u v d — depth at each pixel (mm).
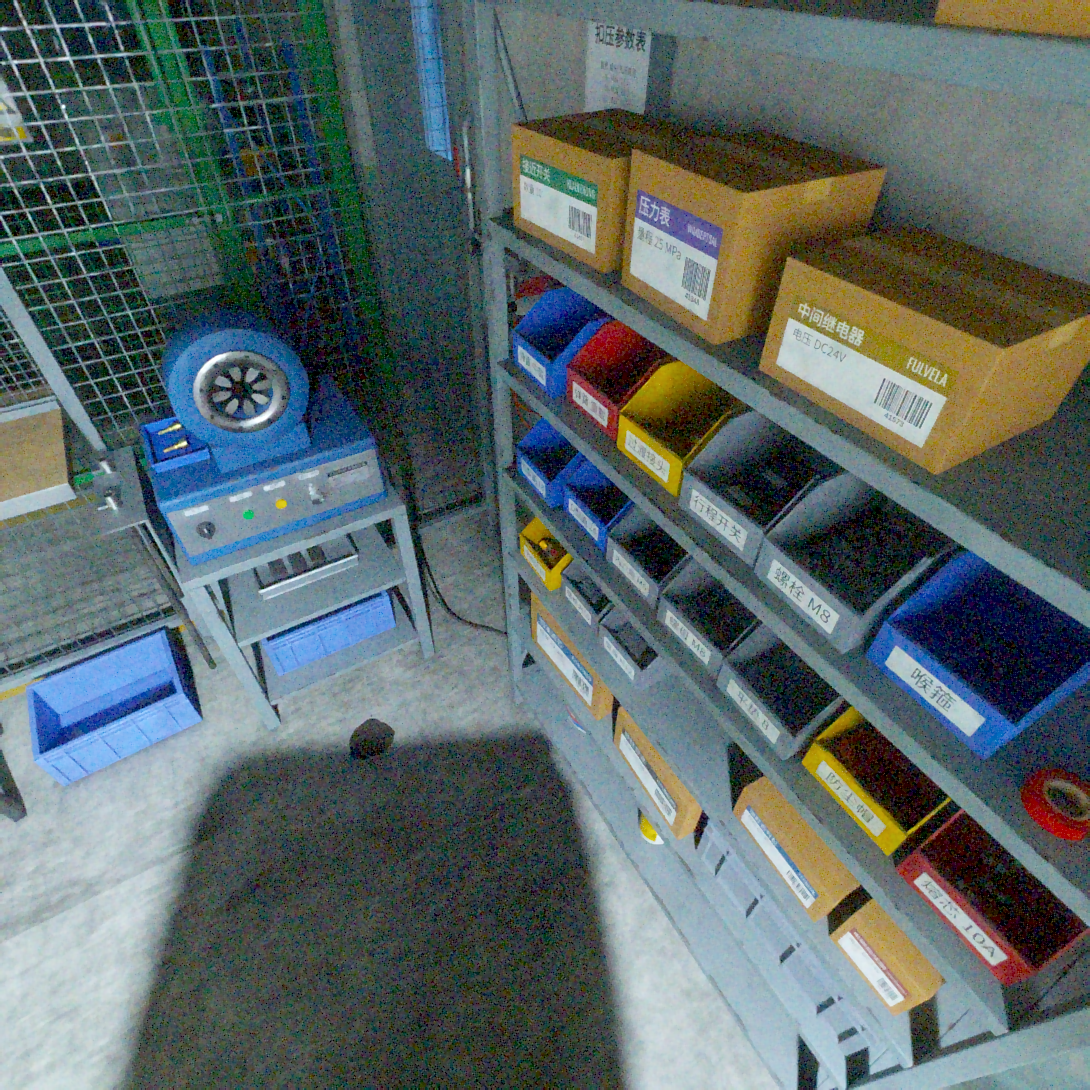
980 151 735
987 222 755
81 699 2086
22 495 1357
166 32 2149
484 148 988
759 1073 1436
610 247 867
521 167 951
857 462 600
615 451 1029
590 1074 1435
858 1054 1113
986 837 846
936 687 667
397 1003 1529
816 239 708
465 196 1735
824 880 960
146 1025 1499
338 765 1961
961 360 510
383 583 1932
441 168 2309
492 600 2437
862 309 567
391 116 2496
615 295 837
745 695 952
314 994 1542
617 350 1128
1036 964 702
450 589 2477
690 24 585
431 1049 1467
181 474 1521
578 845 1791
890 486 579
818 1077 1323
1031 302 539
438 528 2727
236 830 1821
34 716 1891
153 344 3915
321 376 1849
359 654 2111
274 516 1614
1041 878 591
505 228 1021
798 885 1012
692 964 1586
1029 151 696
